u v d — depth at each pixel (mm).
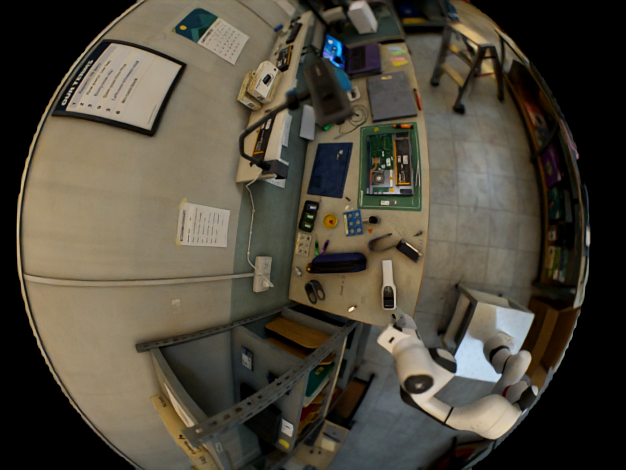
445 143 1219
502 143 887
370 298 826
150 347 416
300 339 794
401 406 1190
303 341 778
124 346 363
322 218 1001
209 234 652
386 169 808
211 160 618
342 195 942
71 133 175
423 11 785
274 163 581
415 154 739
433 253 1274
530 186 744
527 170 748
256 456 897
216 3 342
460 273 1132
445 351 333
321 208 1008
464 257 1124
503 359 369
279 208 969
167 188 498
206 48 449
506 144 861
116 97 263
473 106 1009
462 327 877
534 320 546
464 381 917
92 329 275
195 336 574
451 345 936
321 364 753
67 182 210
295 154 1027
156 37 260
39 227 126
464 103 1061
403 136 756
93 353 252
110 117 274
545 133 387
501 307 564
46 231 156
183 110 479
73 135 184
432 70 1194
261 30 621
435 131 1263
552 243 518
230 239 737
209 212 643
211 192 640
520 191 819
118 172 352
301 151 1070
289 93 330
